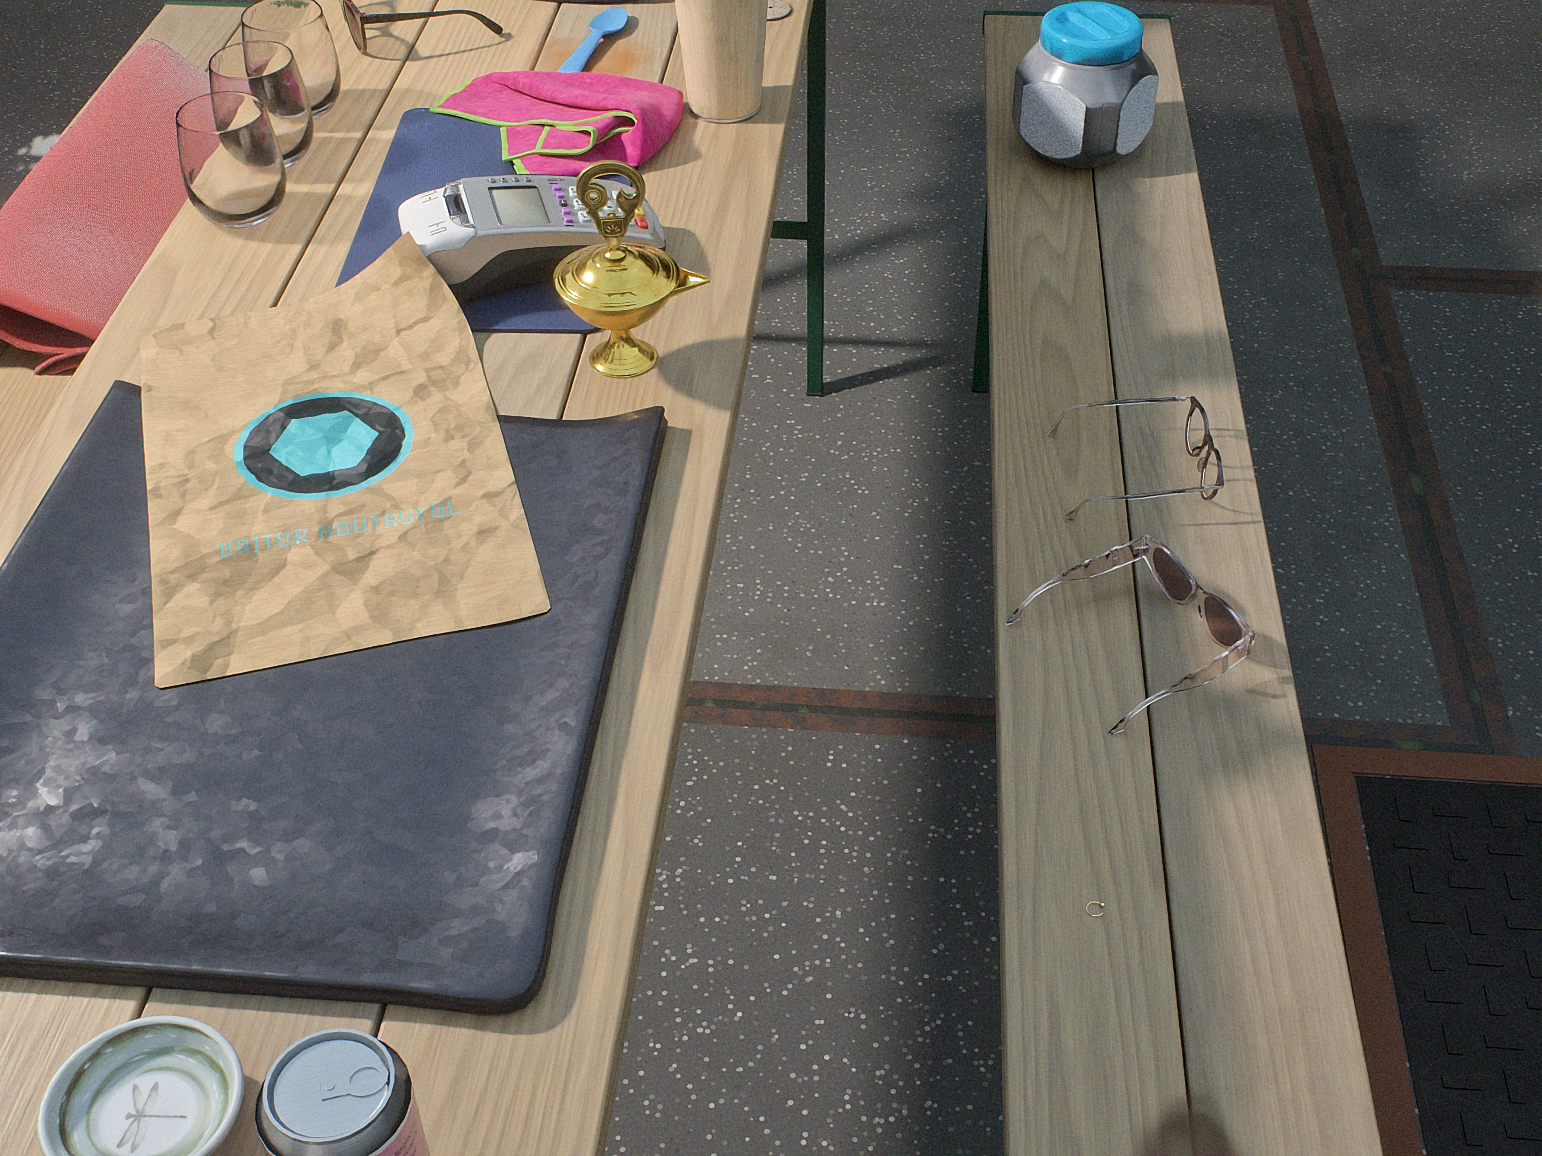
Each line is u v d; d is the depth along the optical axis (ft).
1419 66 11.065
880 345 8.948
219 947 3.162
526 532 4.021
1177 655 5.121
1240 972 4.325
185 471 4.194
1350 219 9.766
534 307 4.672
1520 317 9.061
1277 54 11.205
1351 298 9.204
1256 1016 4.233
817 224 8.024
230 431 4.302
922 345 8.944
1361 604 7.526
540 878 3.243
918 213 9.866
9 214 6.382
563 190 4.776
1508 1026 6.003
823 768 6.889
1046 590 5.328
